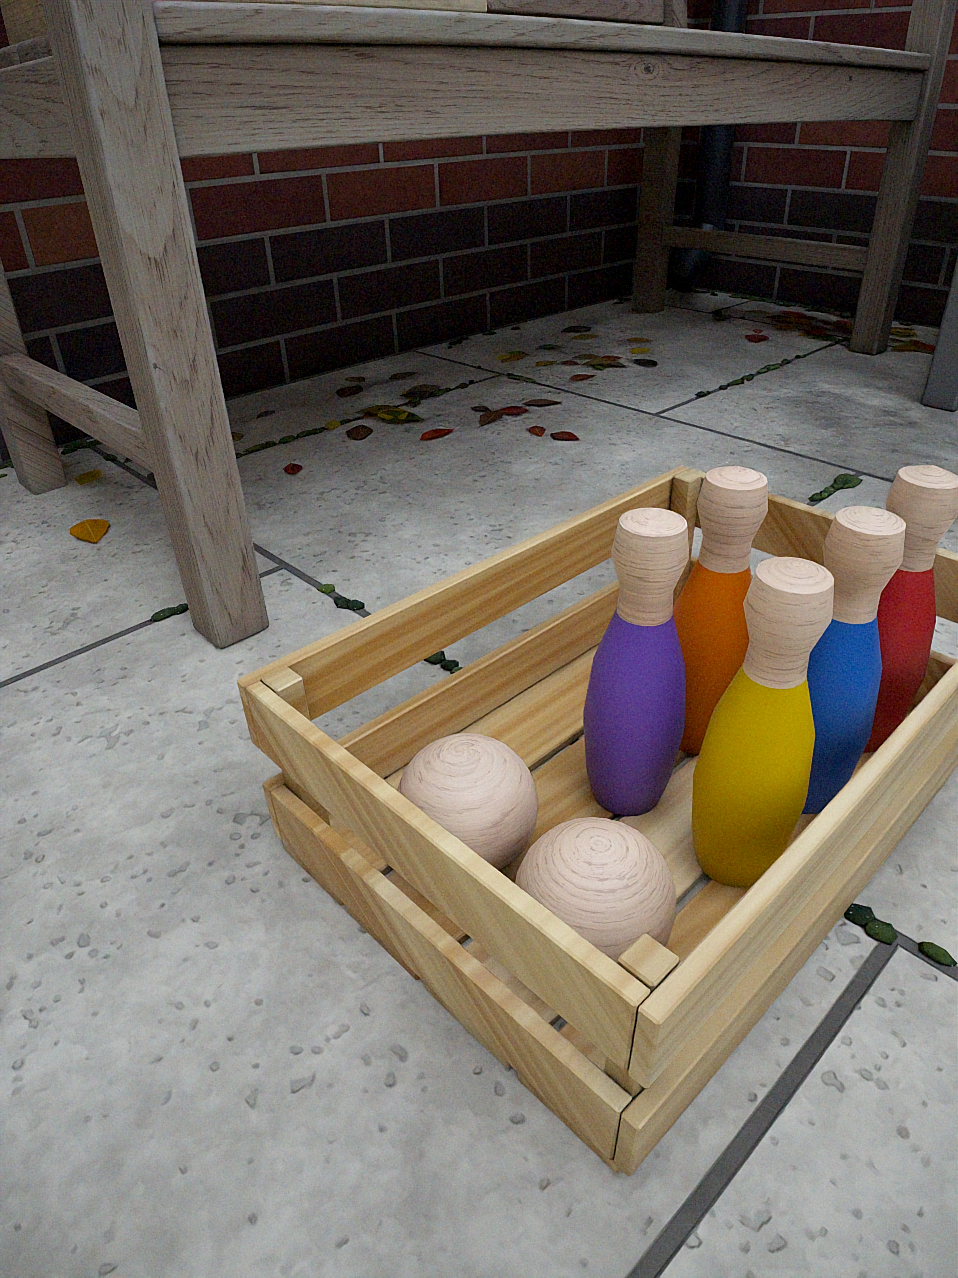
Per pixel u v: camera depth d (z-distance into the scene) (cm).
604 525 59.1
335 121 57.1
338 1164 34.3
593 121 73.9
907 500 44.7
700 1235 31.6
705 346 143.0
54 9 44.1
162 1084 37.3
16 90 55.0
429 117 62.1
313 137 56.5
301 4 52.9
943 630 67.0
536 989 31.6
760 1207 32.3
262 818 51.5
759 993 35.6
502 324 157.3
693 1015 28.8
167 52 47.9
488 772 42.4
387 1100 36.6
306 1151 34.8
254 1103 36.6
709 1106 35.9
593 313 166.4
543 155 147.5
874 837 41.9
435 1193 33.3
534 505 89.2
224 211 112.2
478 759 42.8
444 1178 33.7
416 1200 33.0
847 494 89.8
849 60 97.7
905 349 138.9
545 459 100.2
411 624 49.0
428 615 49.7
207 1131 35.5
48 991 41.5
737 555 46.5
